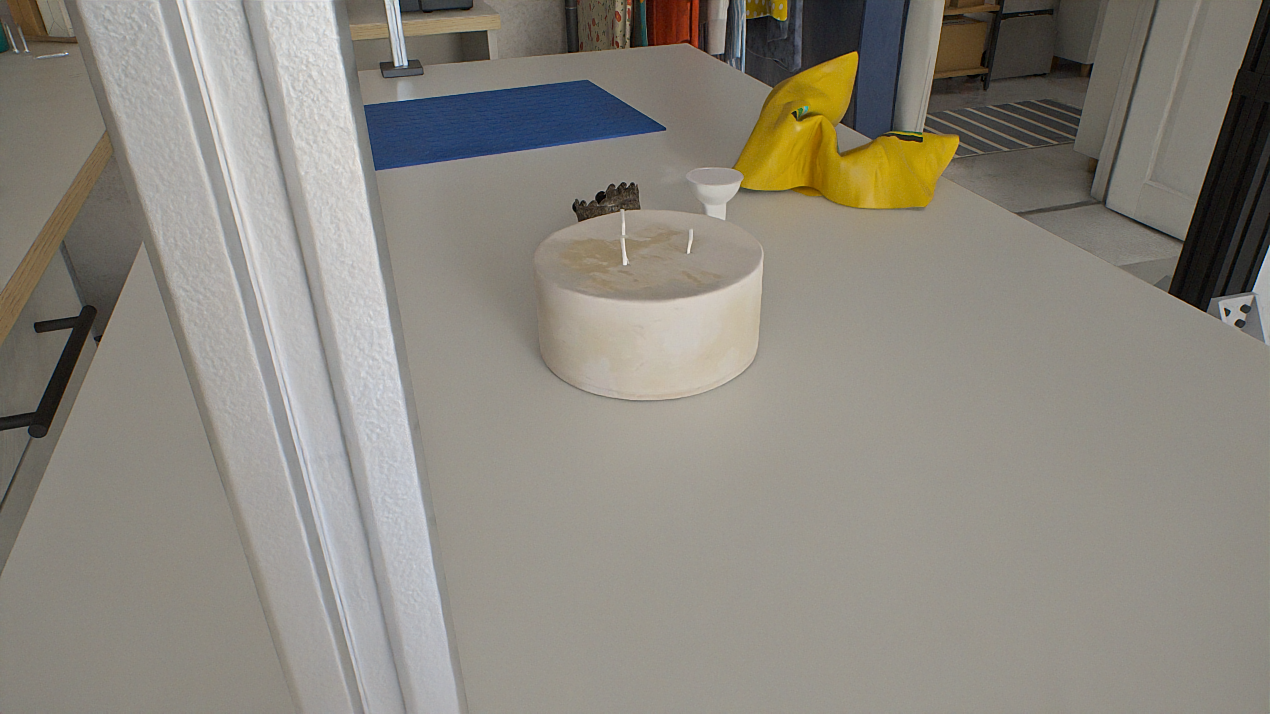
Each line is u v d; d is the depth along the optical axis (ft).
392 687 0.378
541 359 1.970
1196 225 3.544
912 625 1.288
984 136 11.556
